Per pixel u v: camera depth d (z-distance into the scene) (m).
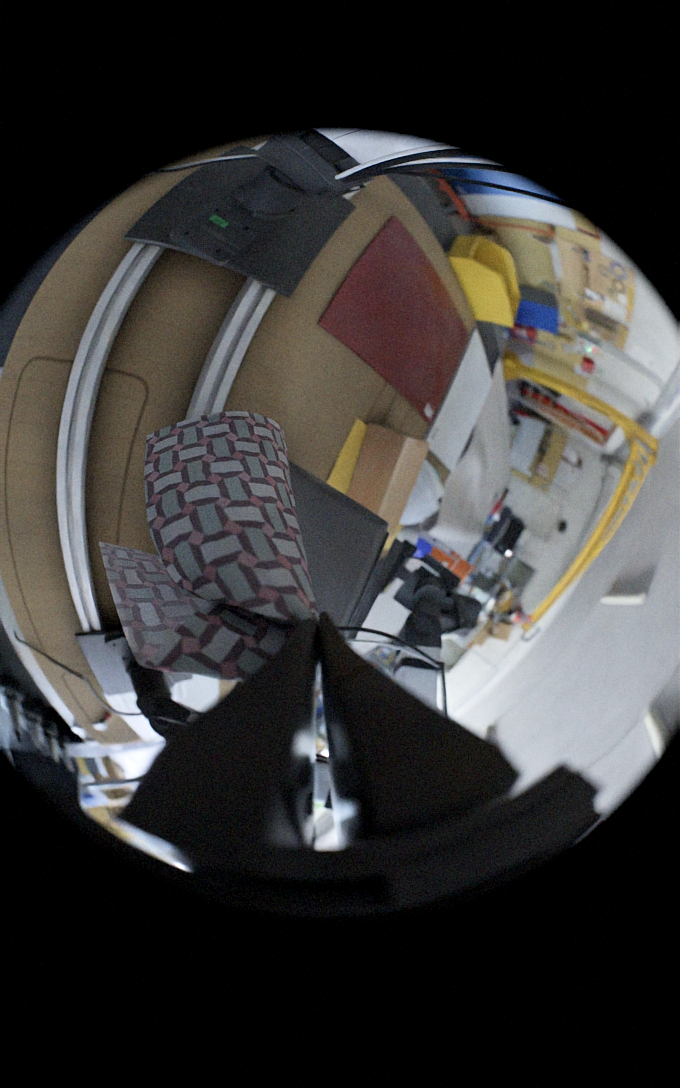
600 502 3.268
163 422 0.208
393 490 0.417
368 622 1.074
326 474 0.420
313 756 0.051
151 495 0.096
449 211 0.603
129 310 0.111
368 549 0.240
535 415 4.216
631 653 0.897
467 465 0.894
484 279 0.286
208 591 0.084
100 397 0.143
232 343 0.187
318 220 0.119
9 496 0.092
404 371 0.397
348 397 0.358
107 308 0.083
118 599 0.081
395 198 0.127
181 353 0.179
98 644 0.213
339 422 0.376
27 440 0.094
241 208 0.070
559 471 4.037
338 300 0.240
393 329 0.323
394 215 0.158
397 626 1.683
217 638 0.074
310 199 0.086
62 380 0.100
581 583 3.321
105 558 0.100
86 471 0.166
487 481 1.343
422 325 0.354
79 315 0.073
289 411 0.308
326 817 2.993
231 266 0.124
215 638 0.074
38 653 0.149
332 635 0.067
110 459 0.183
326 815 3.039
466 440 0.759
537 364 2.744
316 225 0.124
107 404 0.153
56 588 0.172
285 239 0.126
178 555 0.085
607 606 1.906
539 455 4.366
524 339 2.125
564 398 3.945
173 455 0.109
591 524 3.427
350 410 0.376
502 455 1.377
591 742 0.637
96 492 0.185
